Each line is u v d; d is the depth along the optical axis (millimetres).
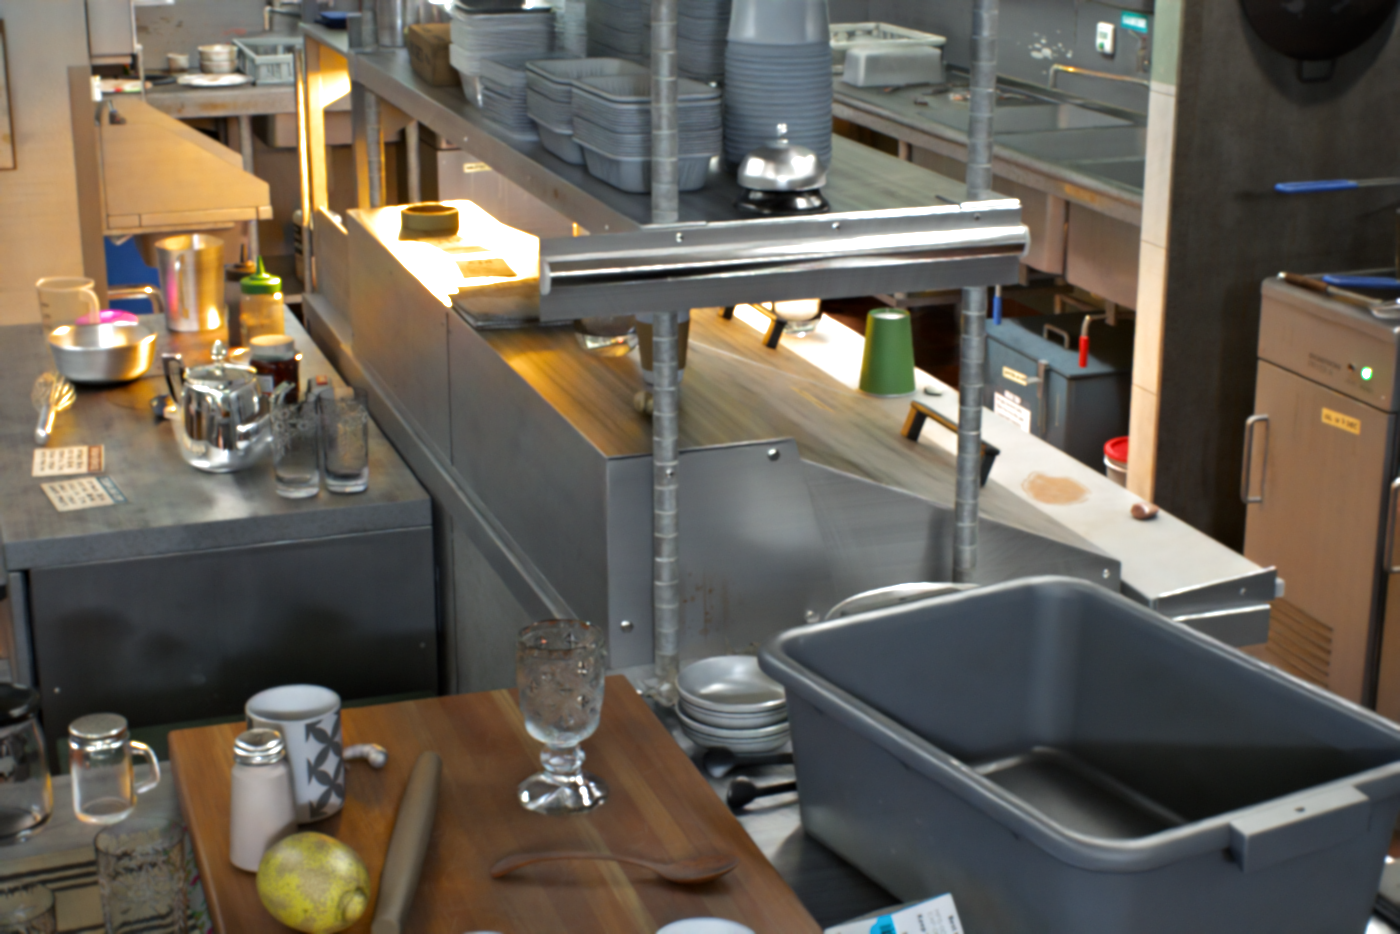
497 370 2651
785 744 2138
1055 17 6810
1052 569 2469
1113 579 2499
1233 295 4502
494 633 2786
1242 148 4413
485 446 2748
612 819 1892
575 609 2417
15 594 2847
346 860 1687
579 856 1783
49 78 4808
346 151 7682
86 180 4889
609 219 2243
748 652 2295
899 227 2222
